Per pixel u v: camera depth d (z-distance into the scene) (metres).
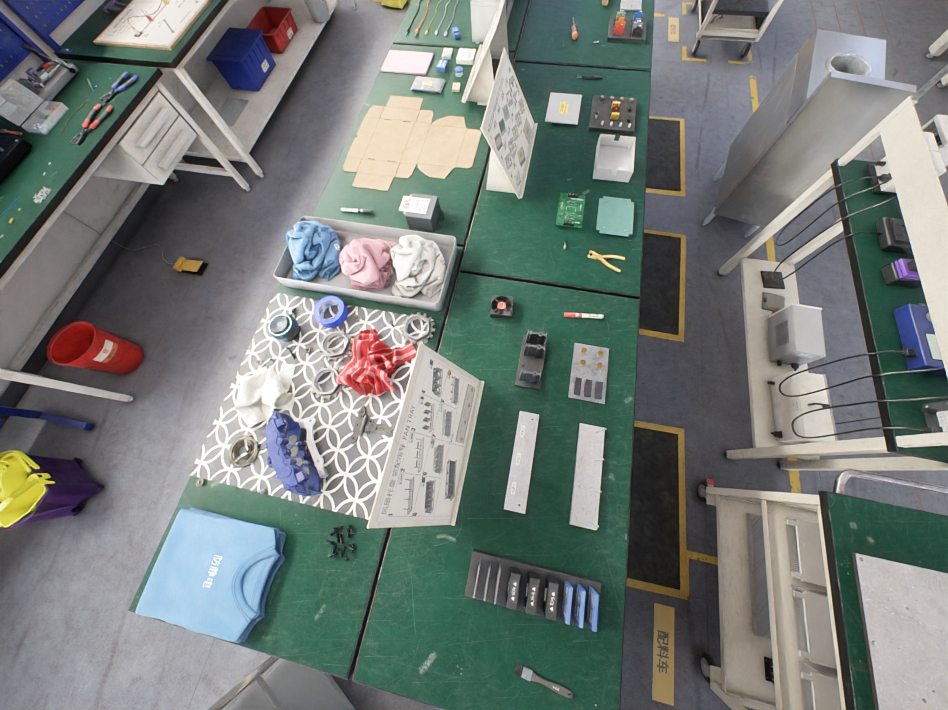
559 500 0.992
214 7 1.999
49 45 1.894
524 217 1.361
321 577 0.955
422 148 1.524
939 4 2.891
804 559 1.089
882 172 1.280
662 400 1.844
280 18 2.938
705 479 1.696
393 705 1.452
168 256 2.374
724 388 1.849
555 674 0.853
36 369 2.091
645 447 1.756
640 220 1.326
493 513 0.989
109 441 1.928
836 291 2.015
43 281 2.059
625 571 0.924
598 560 0.934
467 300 1.242
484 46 1.550
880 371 1.057
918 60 2.665
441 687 0.856
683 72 2.761
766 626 1.319
